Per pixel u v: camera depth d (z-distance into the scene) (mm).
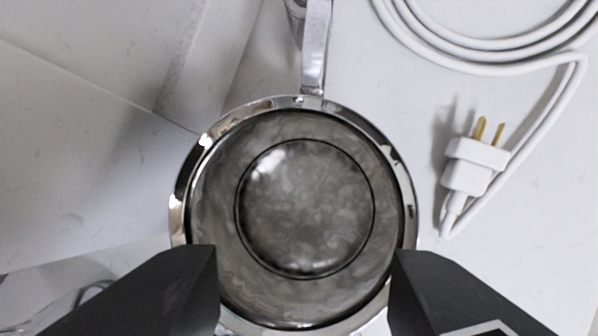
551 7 227
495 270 222
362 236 219
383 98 233
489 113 227
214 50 195
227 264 150
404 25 235
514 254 221
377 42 236
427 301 74
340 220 221
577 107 223
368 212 220
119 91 142
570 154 222
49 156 110
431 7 234
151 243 242
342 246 220
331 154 223
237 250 179
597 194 219
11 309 248
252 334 114
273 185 226
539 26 227
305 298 153
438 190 227
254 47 243
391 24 224
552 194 221
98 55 125
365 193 220
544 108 224
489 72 216
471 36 231
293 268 222
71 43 112
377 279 121
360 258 178
